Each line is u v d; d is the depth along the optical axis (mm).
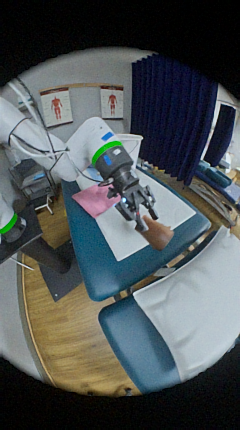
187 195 1746
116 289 288
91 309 745
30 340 451
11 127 140
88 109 1163
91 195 545
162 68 428
